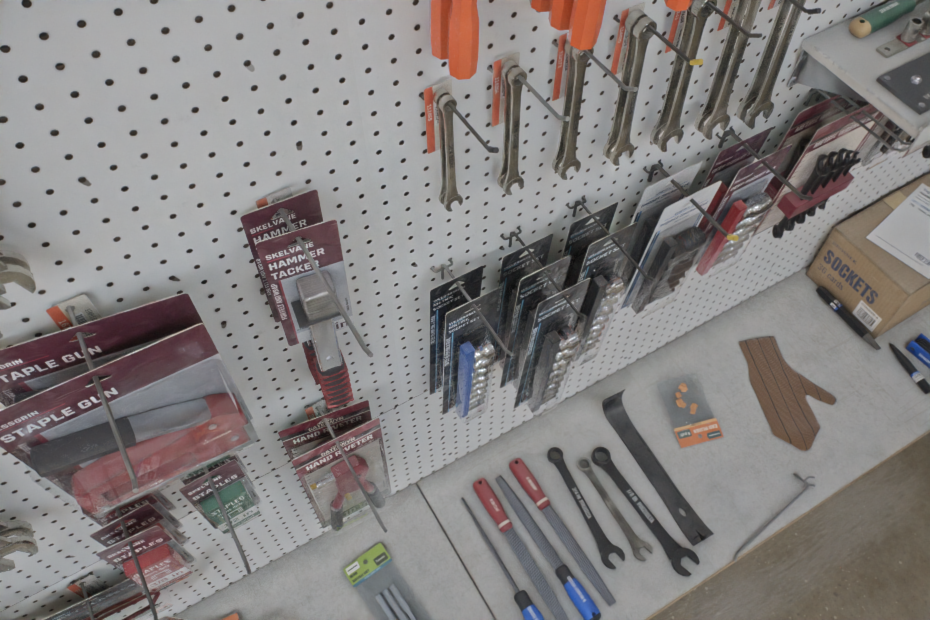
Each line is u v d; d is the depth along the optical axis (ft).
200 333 2.316
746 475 5.002
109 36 1.853
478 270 3.235
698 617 5.385
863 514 5.774
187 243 2.466
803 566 5.571
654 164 3.581
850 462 5.050
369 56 2.297
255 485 3.892
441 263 3.297
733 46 3.091
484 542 4.771
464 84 2.587
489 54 2.545
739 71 3.404
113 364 2.219
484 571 4.678
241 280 2.725
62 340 2.302
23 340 2.409
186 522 3.803
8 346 2.418
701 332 5.575
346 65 2.278
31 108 1.883
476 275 3.262
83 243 2.257
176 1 1.875
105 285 2.418
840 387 5.340
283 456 3.822
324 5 2.093
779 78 3.627
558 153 3.012
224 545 4.211
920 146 4.750
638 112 3.233
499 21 2.462
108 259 2.348
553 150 3.119
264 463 3.774
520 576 4.662
